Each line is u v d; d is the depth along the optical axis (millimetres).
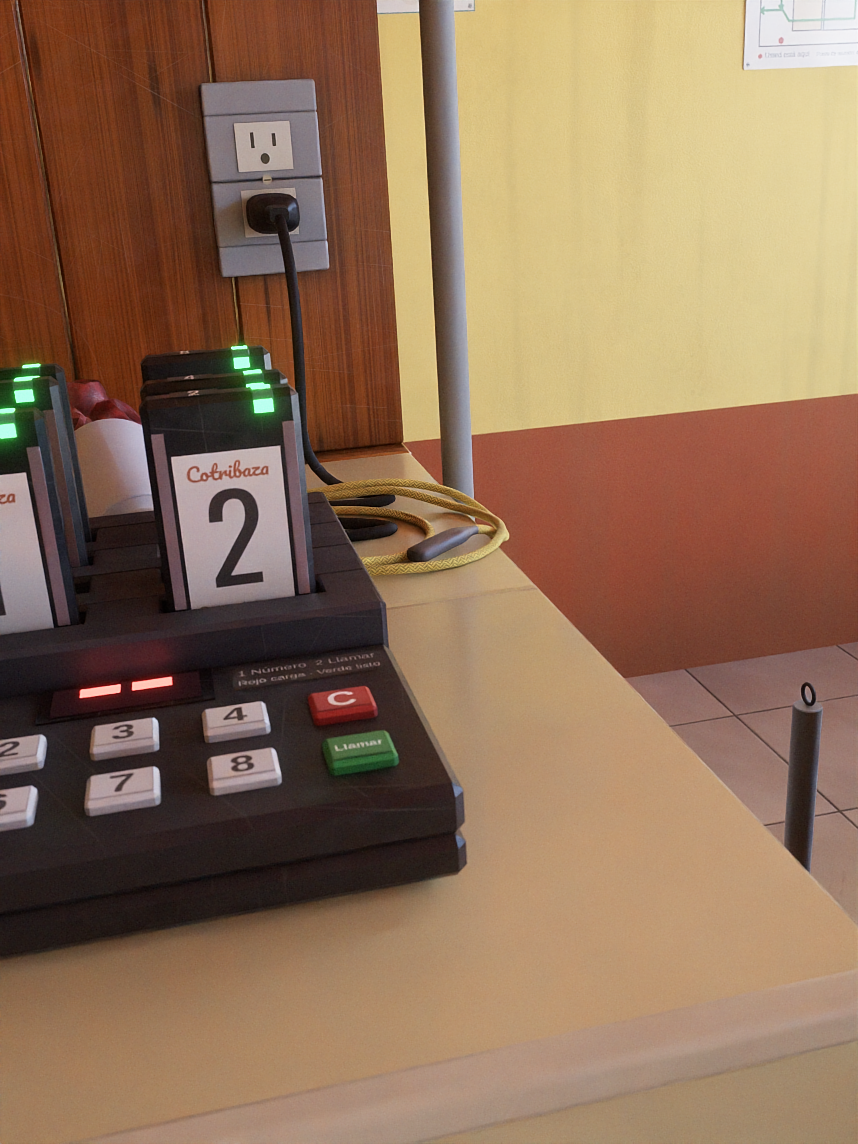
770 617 2677
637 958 276
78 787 305
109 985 277
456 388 787
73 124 678
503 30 2114
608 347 2365
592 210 2263
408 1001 266
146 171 695
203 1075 248
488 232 2230
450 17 710
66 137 679
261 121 690
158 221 706
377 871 297
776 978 267
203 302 728
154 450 369
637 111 2220
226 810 290
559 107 2183
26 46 660
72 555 437
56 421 420
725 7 2194
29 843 280
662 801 342
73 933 283
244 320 738
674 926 287
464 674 433
